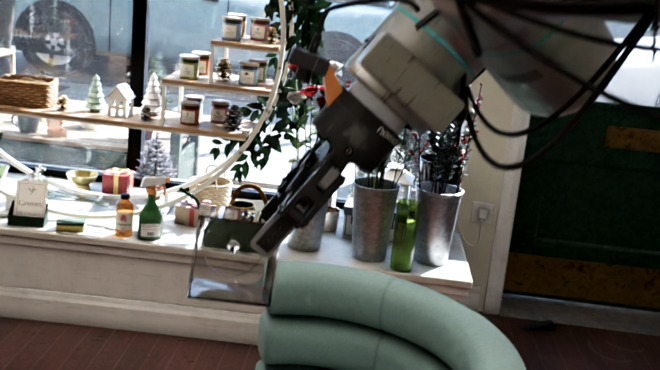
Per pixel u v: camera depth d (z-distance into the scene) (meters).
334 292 1.654
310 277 1.660
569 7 0.575
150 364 2.837
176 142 3.804
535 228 3.668
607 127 3.546
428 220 2.987
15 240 3.013
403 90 0.741
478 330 1.471
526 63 0.673
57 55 7.876
